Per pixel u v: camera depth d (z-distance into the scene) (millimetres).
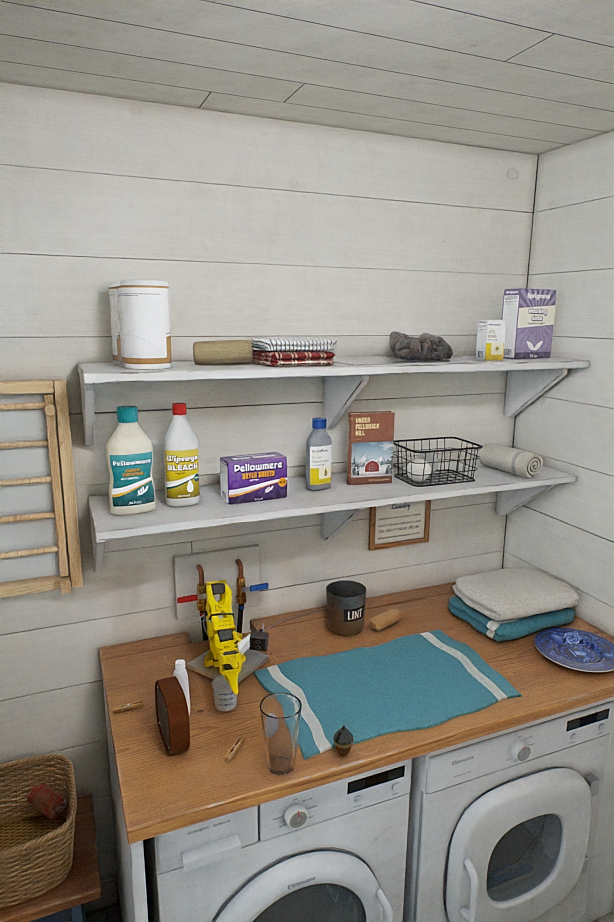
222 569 1848
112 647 1770
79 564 1654
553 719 1587
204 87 1424
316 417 1727
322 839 1397
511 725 1484
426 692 1563
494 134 1769
